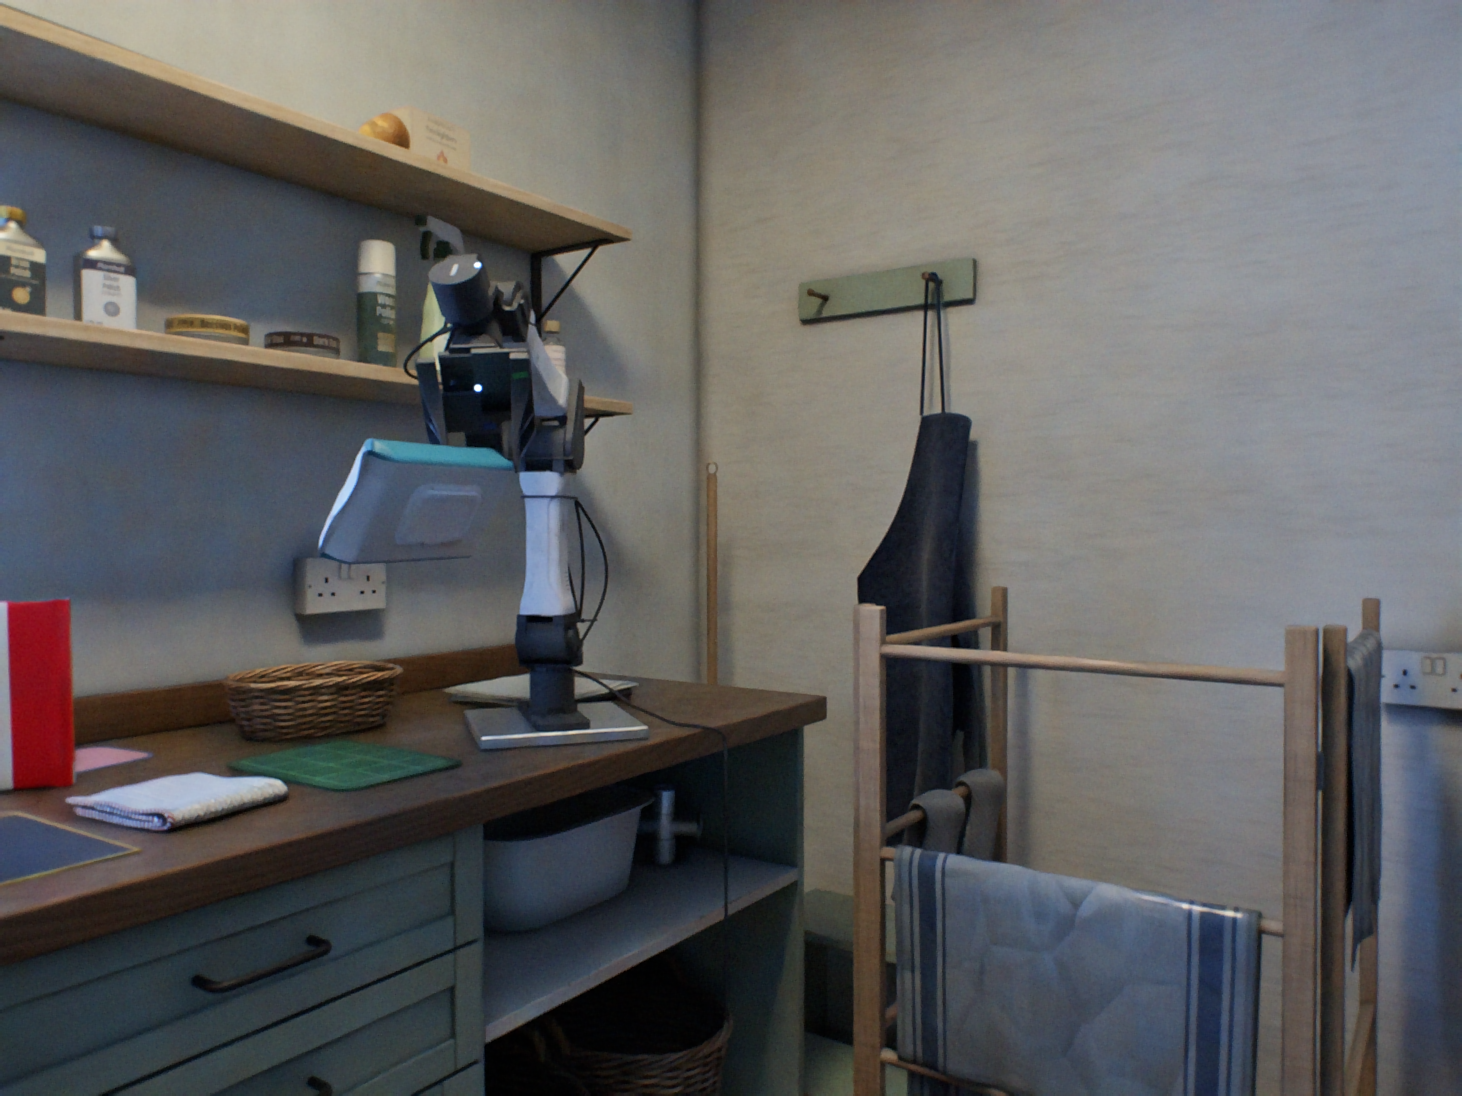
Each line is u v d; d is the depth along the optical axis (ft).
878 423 7.485
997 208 6.976
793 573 7.896
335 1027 3.450
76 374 4.639
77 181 4.637
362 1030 3.558
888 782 7.380
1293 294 6.008
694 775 6.357
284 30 5.437
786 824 5.996
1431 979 5.681
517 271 6.775
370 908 3.580
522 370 3.695
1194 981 4.115
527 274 6.846
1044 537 6.829
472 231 6.360
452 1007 3.869
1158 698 6.448
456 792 3.769
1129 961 4.248
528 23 6.837
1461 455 5.576
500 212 5.976
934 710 6.823
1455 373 5.586
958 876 4.651
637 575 7.772
